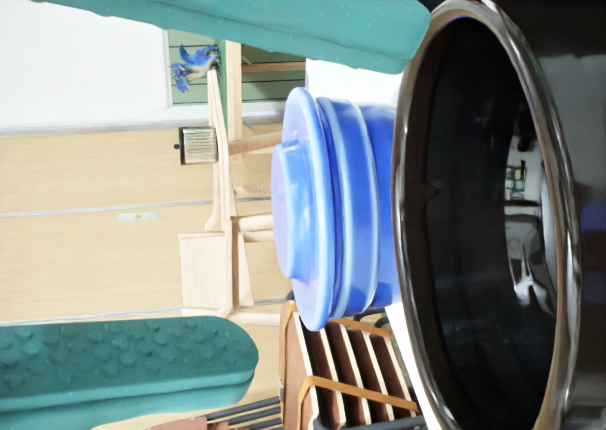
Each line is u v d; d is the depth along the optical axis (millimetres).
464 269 251
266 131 3711
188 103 3785
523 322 242
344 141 363
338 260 362
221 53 2864
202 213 3155
